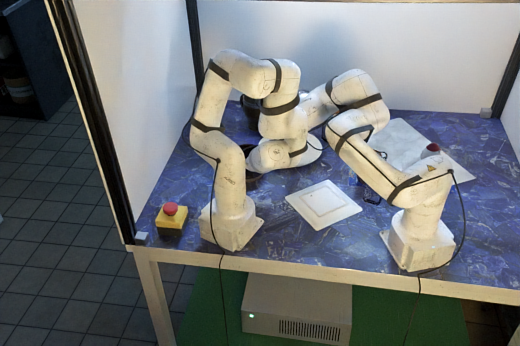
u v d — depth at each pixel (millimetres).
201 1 1584
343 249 1202
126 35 1143
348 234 1243
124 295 2210
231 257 1199
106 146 1024
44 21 3307
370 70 1641
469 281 1118
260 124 1150
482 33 1506
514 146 1506
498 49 1530
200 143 1130
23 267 2365
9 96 3519
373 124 1089
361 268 1154
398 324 1793
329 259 1178
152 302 1412
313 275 1206
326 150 1539
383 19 1524
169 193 1392
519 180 1396
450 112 1695
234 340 1756
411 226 1123
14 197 2782
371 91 1098
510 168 1440
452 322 1797
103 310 2151
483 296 1147
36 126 3378
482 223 1264
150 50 1298
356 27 1554
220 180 1120
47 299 2210
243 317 1718
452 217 1283
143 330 2064
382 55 1600
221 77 1066
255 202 1350
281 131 1139
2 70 3450
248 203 1236
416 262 1122
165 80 1434
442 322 1798
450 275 1133
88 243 2476
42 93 3343
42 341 2044
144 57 1261
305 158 1493
